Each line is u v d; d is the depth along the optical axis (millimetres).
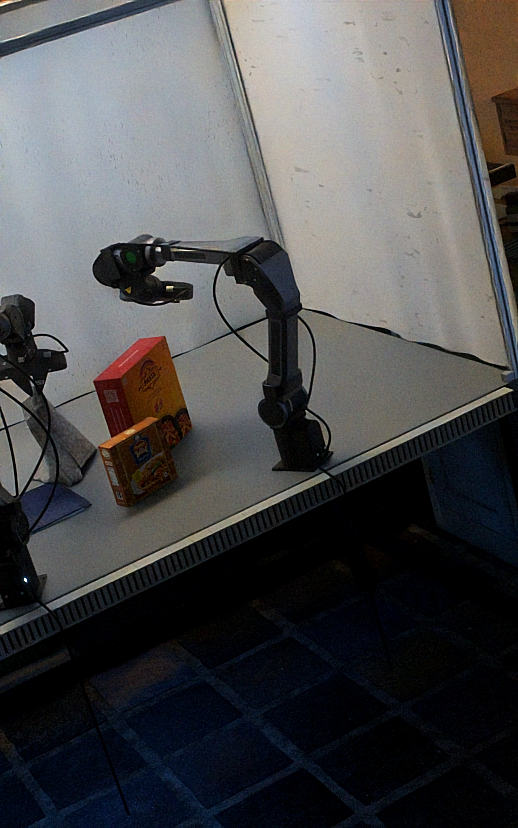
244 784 3226
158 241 2694
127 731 3547
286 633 3787
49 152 3256
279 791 3171
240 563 3941
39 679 3740
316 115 3189
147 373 2899
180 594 3876
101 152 3313
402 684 3432
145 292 2771
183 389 3284
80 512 2791
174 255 2661
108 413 2848
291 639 3748
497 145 4067
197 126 3418
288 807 3112
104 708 3671
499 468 3667
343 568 4033
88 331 3388
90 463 3012
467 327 3010
